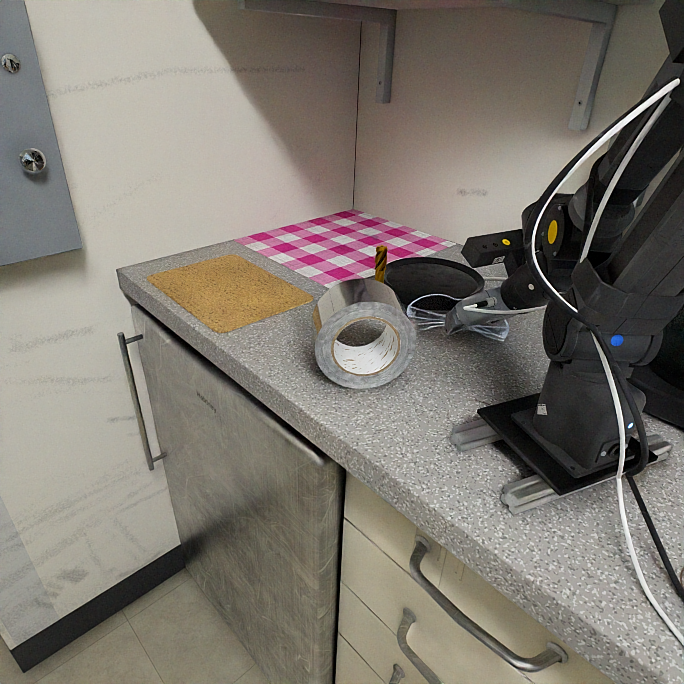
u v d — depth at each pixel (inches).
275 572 32.54
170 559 52.39
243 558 36.57
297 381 24.51
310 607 30.10
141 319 35.38
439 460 20.09
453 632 22.51
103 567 46.51
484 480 19.21
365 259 38.53
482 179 38.86
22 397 35.02
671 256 13.22
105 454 41.73
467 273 35.39
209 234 40.28
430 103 39.96
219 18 34.00
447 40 37.08
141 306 36.28
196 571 49.29
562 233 18.54
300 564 28.96
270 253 39.08
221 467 33.34
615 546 16.75
